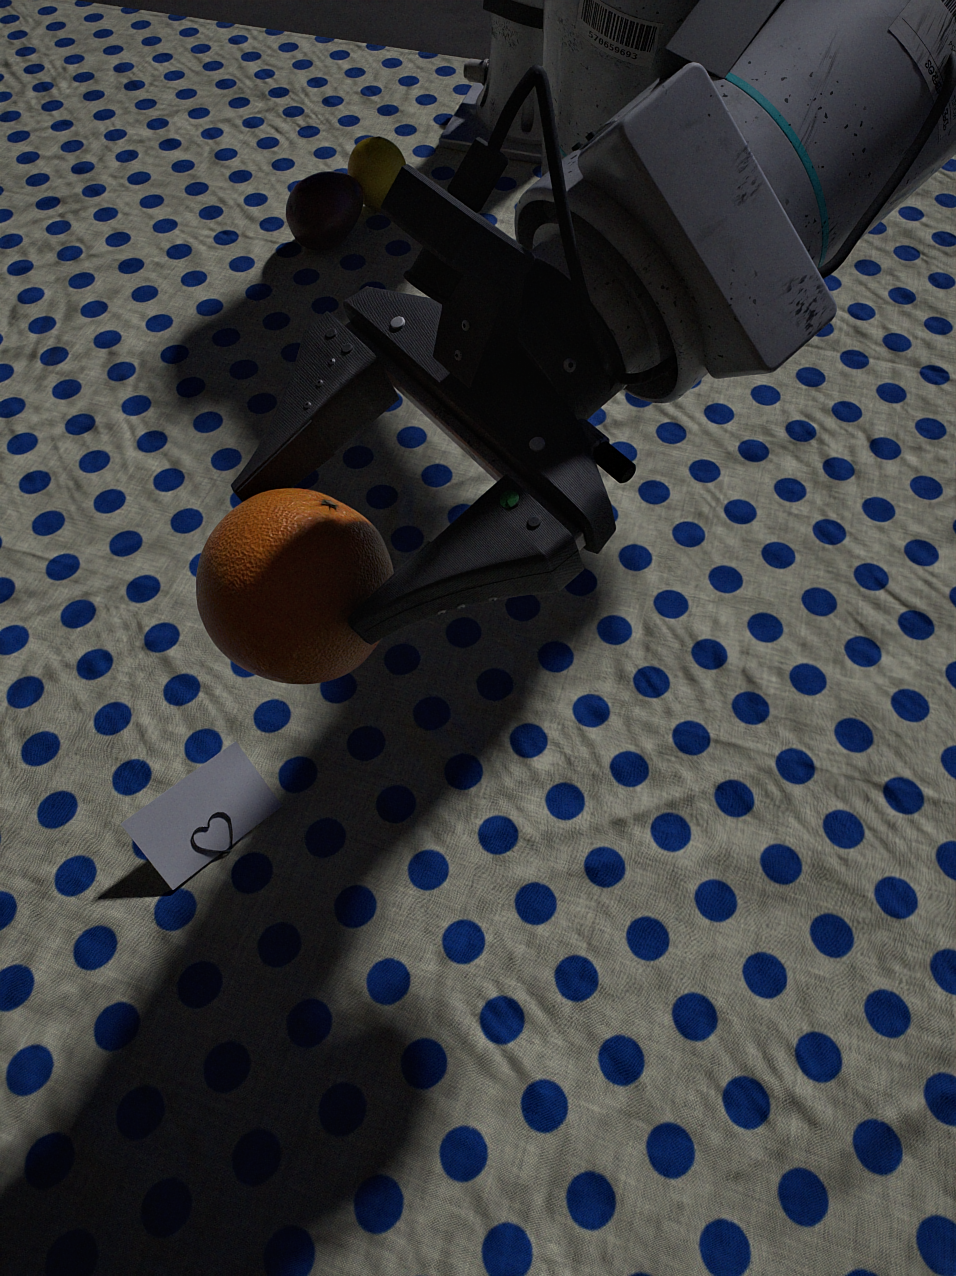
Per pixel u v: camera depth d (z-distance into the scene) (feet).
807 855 1.917
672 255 0.986
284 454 1.150
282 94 3.632
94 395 2.697
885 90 1.029
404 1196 1.591
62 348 2.813
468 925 1.844
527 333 1.042
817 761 2.034
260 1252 1.548
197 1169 1.615
